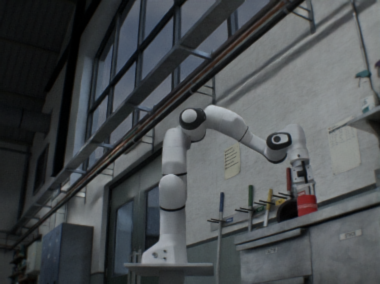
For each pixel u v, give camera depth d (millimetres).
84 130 8189
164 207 1872
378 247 1398
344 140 2417
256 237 1932
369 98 2135
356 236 1487
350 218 1529
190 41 3757
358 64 2429
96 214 6029
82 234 5902
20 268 9620
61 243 5722
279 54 3106
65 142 8623
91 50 8670
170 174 1877
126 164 5362
